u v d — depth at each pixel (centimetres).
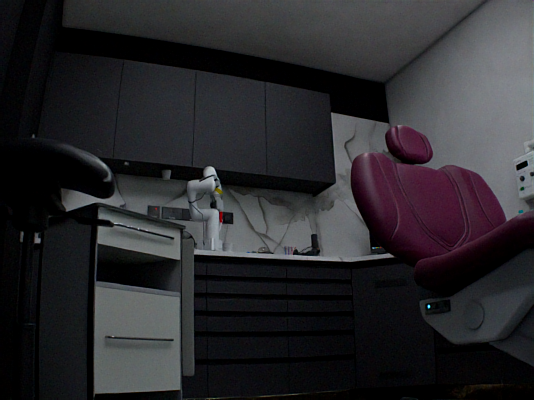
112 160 321.4
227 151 344.4
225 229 365.7
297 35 391.4
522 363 228.8
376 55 420.3
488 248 117.6
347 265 331.7
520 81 310.2
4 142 95.7
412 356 297.9
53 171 101.2
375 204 158.2
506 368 238.3
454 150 371.1
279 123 367.0
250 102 362.5
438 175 185.8
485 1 342.0
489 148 336.0
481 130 344.6
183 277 210.5
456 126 370.5
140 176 351.7
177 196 358.5
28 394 94.9
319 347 304.2
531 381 221.2
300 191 396.5
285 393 287.5
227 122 350.7
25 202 105.3
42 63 266.3
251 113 360.2
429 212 170.4
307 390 293.2
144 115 328.0
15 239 231.8
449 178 188.5
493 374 246.2
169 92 339.8
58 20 318.9
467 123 359.0
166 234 196.4
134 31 374.9
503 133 323.9
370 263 327.3
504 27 324.3
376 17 368.1
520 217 110.3
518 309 110.2
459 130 367.0
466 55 362.4
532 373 221.6
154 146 324.9
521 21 308.7
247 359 288.2
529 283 107.8
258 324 293.6
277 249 377.2
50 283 179.6
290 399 293.7
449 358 280.6
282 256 309.7
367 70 444.5
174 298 193.1
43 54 263.3
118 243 175.7
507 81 321.6
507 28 321.5
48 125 300.2
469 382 262.0
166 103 336.6
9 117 207.4
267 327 295.2
